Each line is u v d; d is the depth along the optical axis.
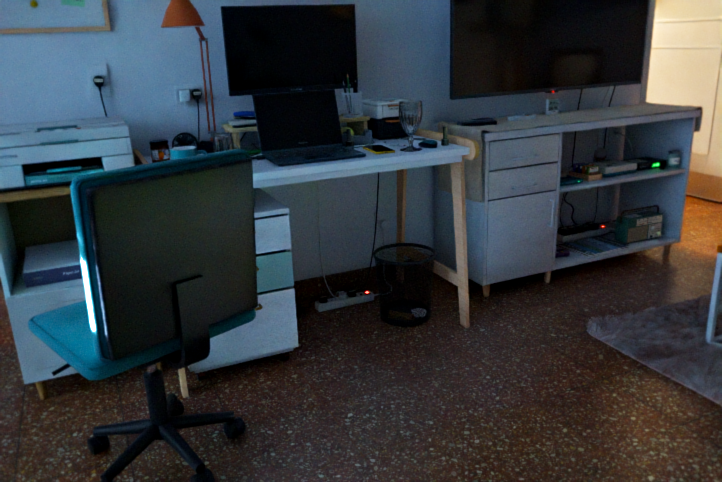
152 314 1.428
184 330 1.479
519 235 2.825
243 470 1.765
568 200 3.466
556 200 2.860
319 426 1.954
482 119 2.877
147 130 2.473
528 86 2.909
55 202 2.386
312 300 2.914
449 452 1.806
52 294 2.046
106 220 1.289
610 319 2.598
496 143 2.641
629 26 3.059
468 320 2.571
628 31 3.064
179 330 1.483
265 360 2.377
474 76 2.777
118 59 2.364
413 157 2.256
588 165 3.013
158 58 2.420
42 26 2.228
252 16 2.359
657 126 3.277
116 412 2.075
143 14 2.358
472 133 2.649
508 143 2.666
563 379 2.162
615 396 2.049
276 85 2.466
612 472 1.697
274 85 2.463
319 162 2.172
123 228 1.320
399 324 2.609
